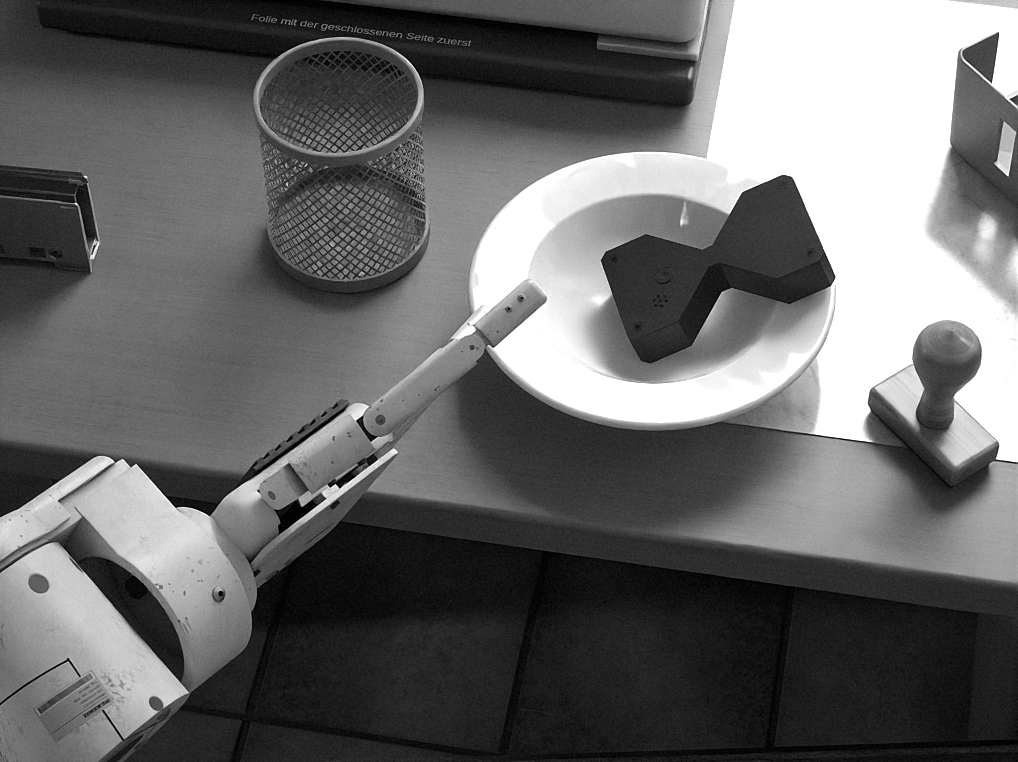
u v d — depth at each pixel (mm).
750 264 1158
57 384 1187
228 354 1198
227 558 943
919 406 1144
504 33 1306
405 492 1145
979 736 1784
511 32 1306
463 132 1293
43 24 1335
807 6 1352
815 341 1148
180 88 1315
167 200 1263
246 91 1313
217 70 1324
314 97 1310
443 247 1242
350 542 2032
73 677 887
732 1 1356
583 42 1301
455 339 950
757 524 1132
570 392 1133
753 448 1160
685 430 1167
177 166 1279
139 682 898
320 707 1932
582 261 1210
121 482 944
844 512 1136
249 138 1291
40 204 1197
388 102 1221
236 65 1326
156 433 1168
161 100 1310
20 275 1231
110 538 930
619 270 1184
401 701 1935
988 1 1356
